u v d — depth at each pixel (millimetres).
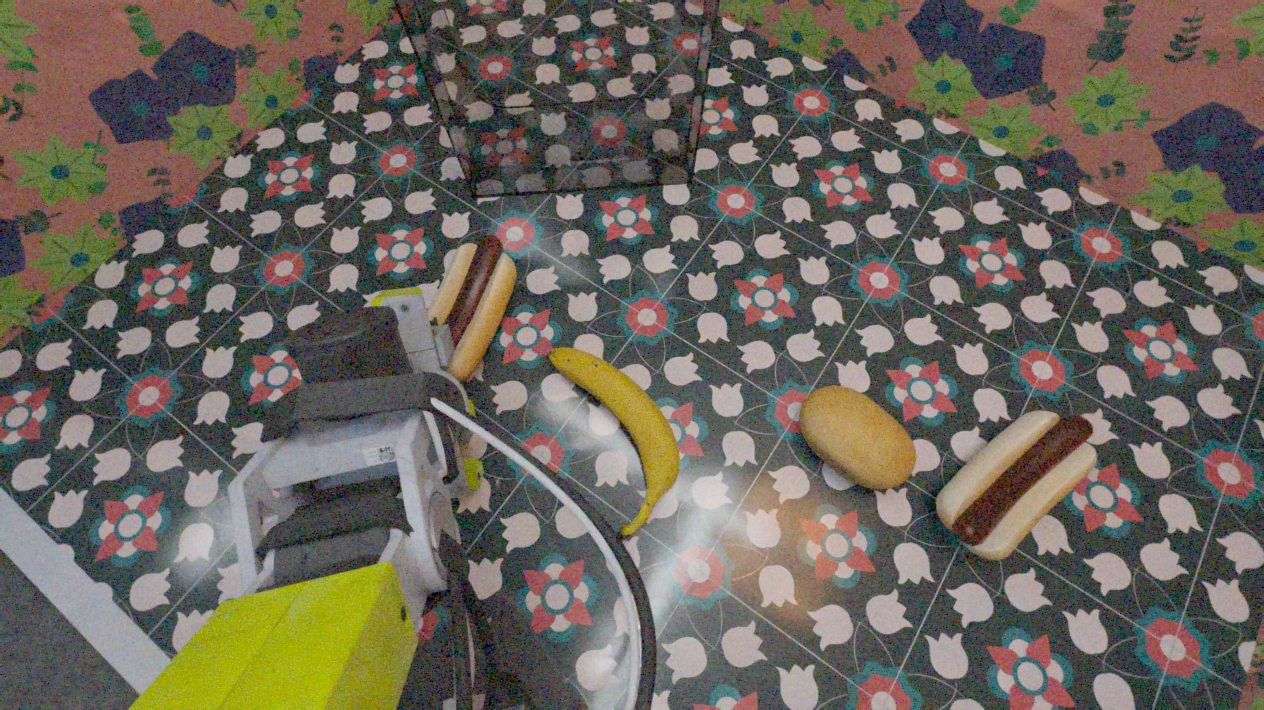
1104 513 479
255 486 260
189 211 599
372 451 271
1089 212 589
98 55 485
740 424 510
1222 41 448
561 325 547
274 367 534
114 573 468
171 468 500
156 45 515
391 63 675
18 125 467
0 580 1247
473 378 528
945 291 557
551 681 428
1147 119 519
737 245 578
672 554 470
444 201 601
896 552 469
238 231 590
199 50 546
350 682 175
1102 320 544
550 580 463
